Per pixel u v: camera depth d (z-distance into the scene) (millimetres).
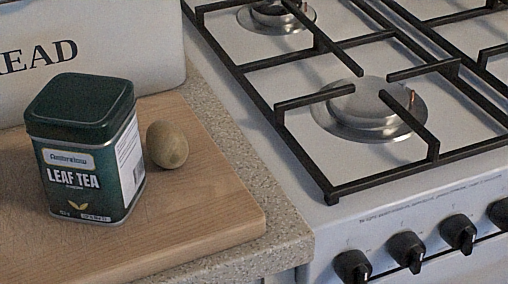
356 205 731
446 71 899
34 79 808
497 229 837
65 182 645
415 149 801
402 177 751
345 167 779
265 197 728
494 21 1032
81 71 826
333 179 764
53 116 612
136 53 840
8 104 813
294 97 889
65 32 791
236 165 770
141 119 803
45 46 791
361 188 735
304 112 863
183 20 1056
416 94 882
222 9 1081
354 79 885
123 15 806
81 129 599
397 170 748
